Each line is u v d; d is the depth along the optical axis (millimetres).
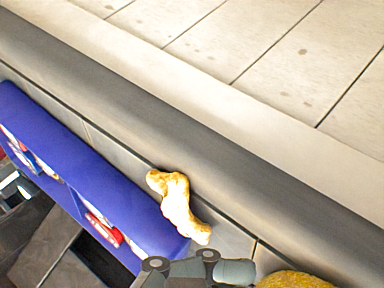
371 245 234
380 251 231
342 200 282
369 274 226
